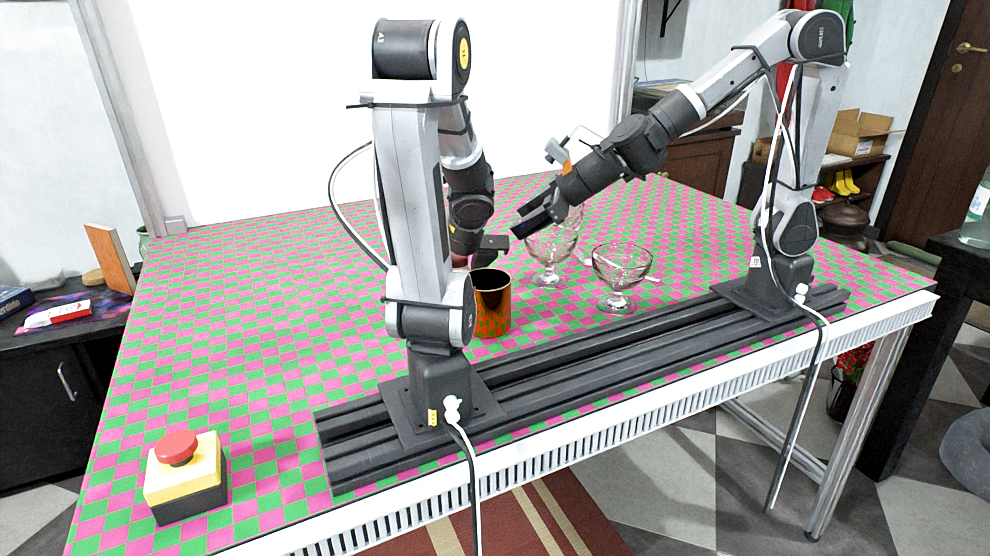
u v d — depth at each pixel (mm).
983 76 2462
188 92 1203
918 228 2840
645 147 740
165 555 533
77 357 1422
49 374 1406
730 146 2126
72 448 1512
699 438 1698
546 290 1010
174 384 774
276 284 1046
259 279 1066
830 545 1362
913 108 2746
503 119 1572
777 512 1451
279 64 1259
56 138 1528
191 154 1256
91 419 1501
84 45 1061
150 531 558
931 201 2758
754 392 1893
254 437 677
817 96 725
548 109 1625
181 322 925
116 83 1108
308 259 1146
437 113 493
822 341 855
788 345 846
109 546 543
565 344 788
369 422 657
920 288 999
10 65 1423
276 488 605
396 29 473
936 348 1316
